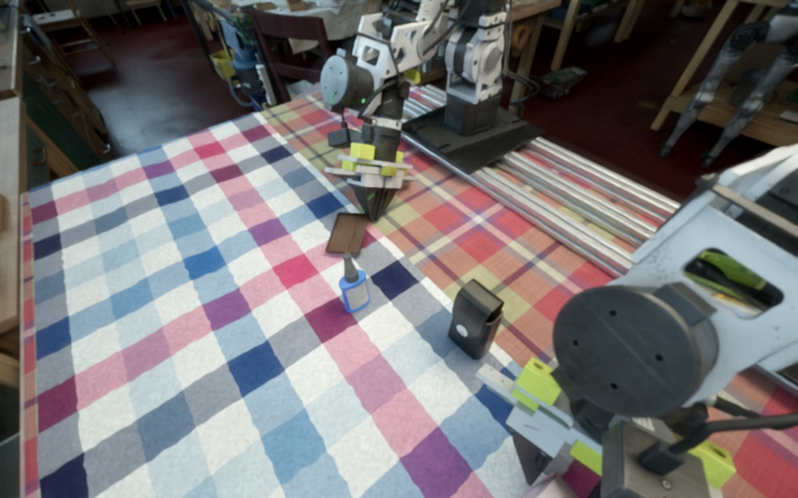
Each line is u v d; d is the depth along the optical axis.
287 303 0.463
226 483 0.331
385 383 0.391
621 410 0.152
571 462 0.335
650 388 0.143
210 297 0.480
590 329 0.163
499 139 0.663
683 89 2.099
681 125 1.981
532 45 1.910
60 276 0.523
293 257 0.525
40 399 0.398
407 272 0.499
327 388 0.388
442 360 0.409
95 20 4.531
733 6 1.761
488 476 0.330
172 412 0.381
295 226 0.573
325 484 0.331
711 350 0.150
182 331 0.444
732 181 0.155
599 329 0.159
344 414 0.369
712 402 0.212
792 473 0.324
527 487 0.323
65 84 2.329
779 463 0.329
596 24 3.792
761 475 0.324
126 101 2.994
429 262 0.513
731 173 0.155
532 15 1.778
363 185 0.504
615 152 2.173
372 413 0.368
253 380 0.400
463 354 0.412
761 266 0.149
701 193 0.165
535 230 0.548
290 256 0.526
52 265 0.539
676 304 0.137
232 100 2.915
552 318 0.442
